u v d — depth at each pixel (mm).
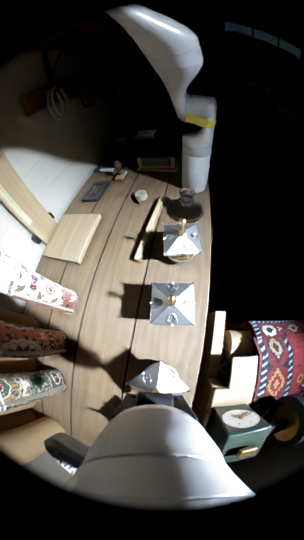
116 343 285
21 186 249
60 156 389
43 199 381
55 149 349
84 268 374
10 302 272
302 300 991
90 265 378
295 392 174
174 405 91
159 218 438
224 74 434
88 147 527
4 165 164
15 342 129
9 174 192
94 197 489
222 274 1189
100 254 392
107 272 366
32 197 303
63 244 394
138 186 521
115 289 344
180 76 113
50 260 395
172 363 260
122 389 232
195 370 249
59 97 193
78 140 444
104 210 473
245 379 239
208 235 399
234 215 1480
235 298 1088
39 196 358
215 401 218
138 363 262
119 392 227
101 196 513
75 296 327
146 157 509
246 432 93
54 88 138
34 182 317
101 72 285
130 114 776
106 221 447
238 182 1519
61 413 170
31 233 358
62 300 272
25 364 195
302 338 281
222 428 124
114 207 475
